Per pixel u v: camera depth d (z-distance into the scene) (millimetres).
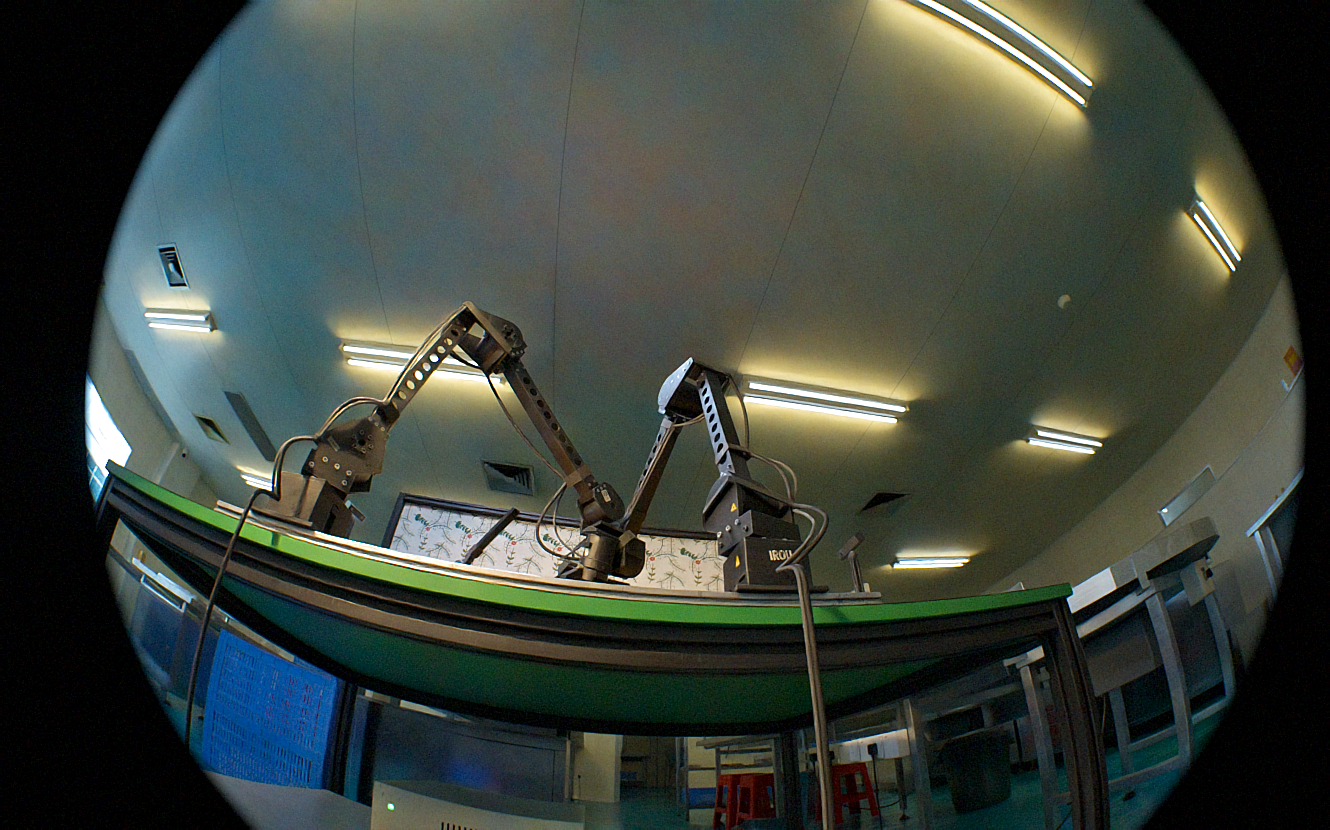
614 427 3301
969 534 4890
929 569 5600
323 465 472
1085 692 430
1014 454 3712
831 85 1661
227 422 3180
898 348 2793
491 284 2392
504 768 1194
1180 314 2407
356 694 1118
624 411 3180
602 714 1142
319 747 1015
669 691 775
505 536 1708
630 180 2009
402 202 1965
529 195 2029
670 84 1675
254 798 387
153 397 2820
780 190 2056
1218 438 2935
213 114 1211
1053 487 4238
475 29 1389
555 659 394
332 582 374
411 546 1570
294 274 2166
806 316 2617
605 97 1704
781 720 1374
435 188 1939
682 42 1533
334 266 2179
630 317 2605
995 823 1200
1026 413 3287
